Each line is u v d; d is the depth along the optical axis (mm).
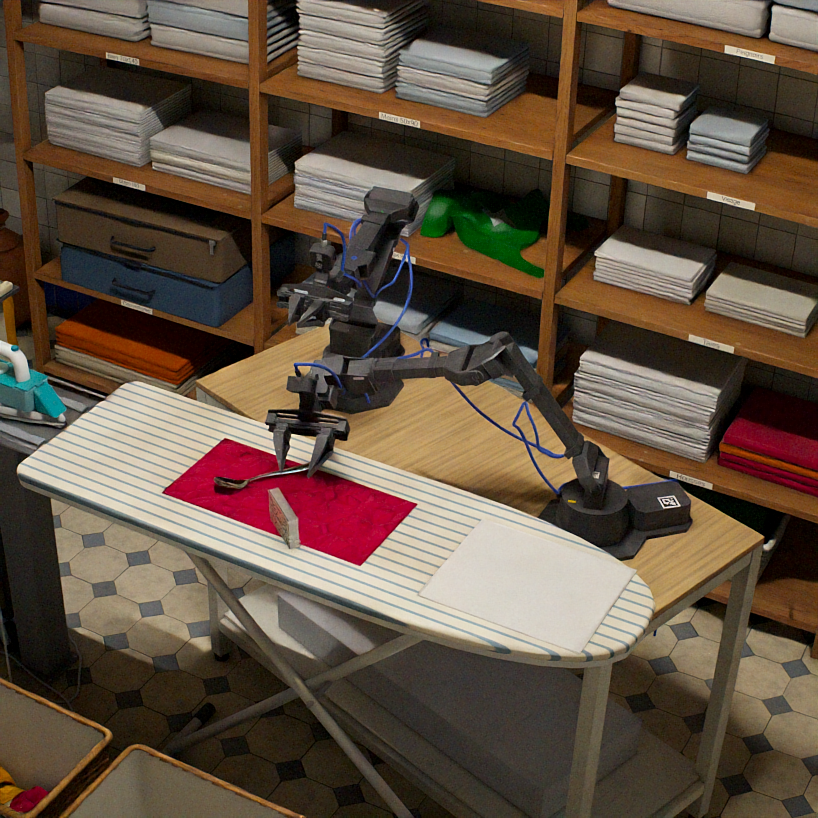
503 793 3264
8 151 5022
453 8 4012
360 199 4000
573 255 3927
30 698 3233
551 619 2637
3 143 5016
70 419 3138
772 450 3754
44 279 4569
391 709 3468
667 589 2858
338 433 2879
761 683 3805
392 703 3456
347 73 3845
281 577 2721
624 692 3771
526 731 3298
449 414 3325
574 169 4071
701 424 3808
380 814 3417
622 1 3383
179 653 3837
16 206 5122
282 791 3464
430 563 2757
